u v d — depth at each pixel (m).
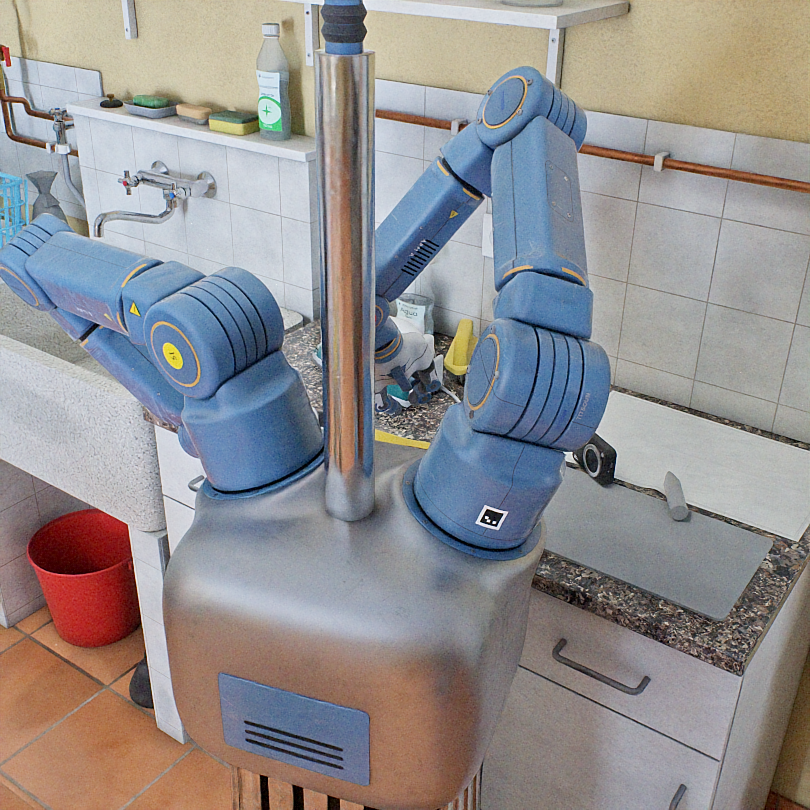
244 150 2.093
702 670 1.304
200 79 2.229
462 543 0.996
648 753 1.418
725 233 1.649
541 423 0.921
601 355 0.938
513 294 0.958
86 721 2.289
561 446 0.951
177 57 2.244
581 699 1.455
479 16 1.494
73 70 2.456
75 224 2.710
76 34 2.414
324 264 0.899
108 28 2.340
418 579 0.949
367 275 0.903
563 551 1.422
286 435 1.052
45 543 2.534
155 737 2.250
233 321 1.015
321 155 0.852
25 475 2.464
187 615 0.984
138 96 2.254
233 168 2.133
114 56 2.364
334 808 1.130
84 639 2.486
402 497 1.024
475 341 1.972
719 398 1.770
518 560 1.008
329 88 0.819
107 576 2.394
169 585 1.002
